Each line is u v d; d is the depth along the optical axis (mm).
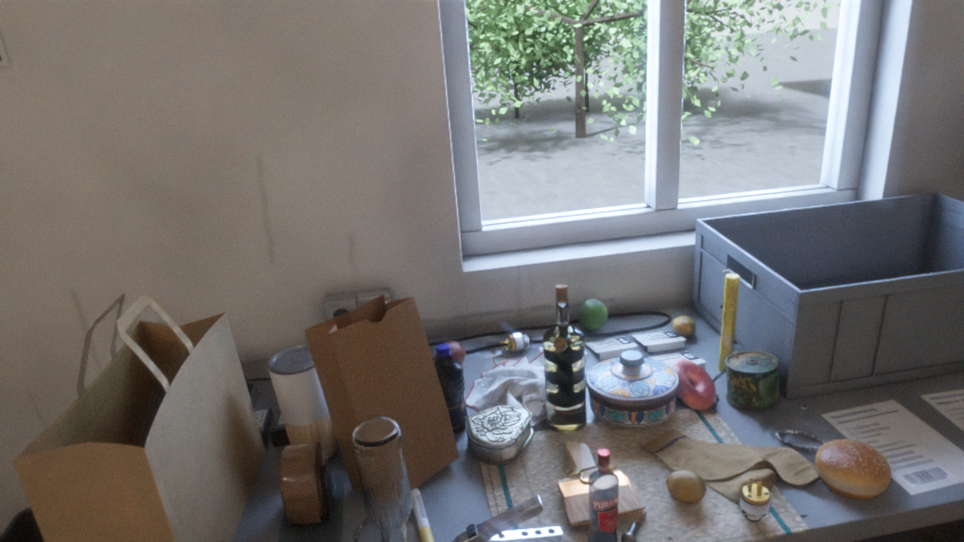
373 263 1403
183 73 1208
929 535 1886
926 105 1432
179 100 1225
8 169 1229
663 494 965
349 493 1025
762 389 1118
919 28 1361
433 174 1346
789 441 1057
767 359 1156
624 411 1077
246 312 1407
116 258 1324
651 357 1328
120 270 1334
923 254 1539
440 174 1348
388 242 1389
